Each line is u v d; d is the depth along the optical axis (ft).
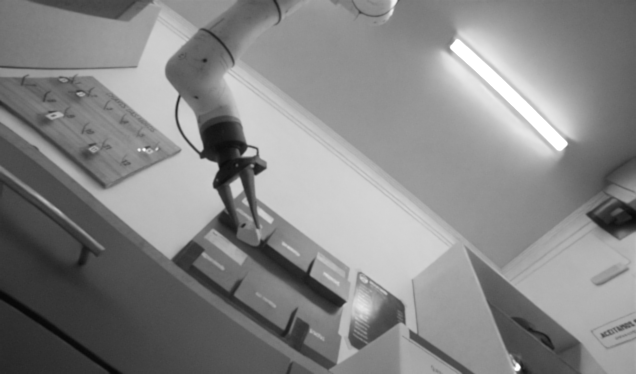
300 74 7.637
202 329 1.129
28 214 1.004
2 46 2.816
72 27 3.262
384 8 1.901
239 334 1.215
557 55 6.190
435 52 6.770
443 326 3.729
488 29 6.317
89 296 0.945
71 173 2.549
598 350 5.344
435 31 6.591
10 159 1.109
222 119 2.111
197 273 2.589
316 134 7.809
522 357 3.705
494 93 6.809
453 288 4.080
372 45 7.017
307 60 7.467
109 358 0.854
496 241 8.199
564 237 7.446
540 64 6.336
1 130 1.236
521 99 6.636
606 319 5.542
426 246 6.901
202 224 3.198
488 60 6.566
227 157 2.094
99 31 3.615
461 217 8.163
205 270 2.598
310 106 7.902
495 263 8.459
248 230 1.946
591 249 6.659
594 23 5.838
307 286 3.488
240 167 2.039
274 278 3.264
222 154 2.103
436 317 3.971
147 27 4.338
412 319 4.283
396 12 6.614
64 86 3.237
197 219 3.204
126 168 2.983
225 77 7.063
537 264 7.732
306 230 4.372
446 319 3.772
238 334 1.212
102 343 0.871
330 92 7.659
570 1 5.783
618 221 6.400
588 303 5.978
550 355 3.600
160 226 2.812
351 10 2.259
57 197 1.122
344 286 3.667
